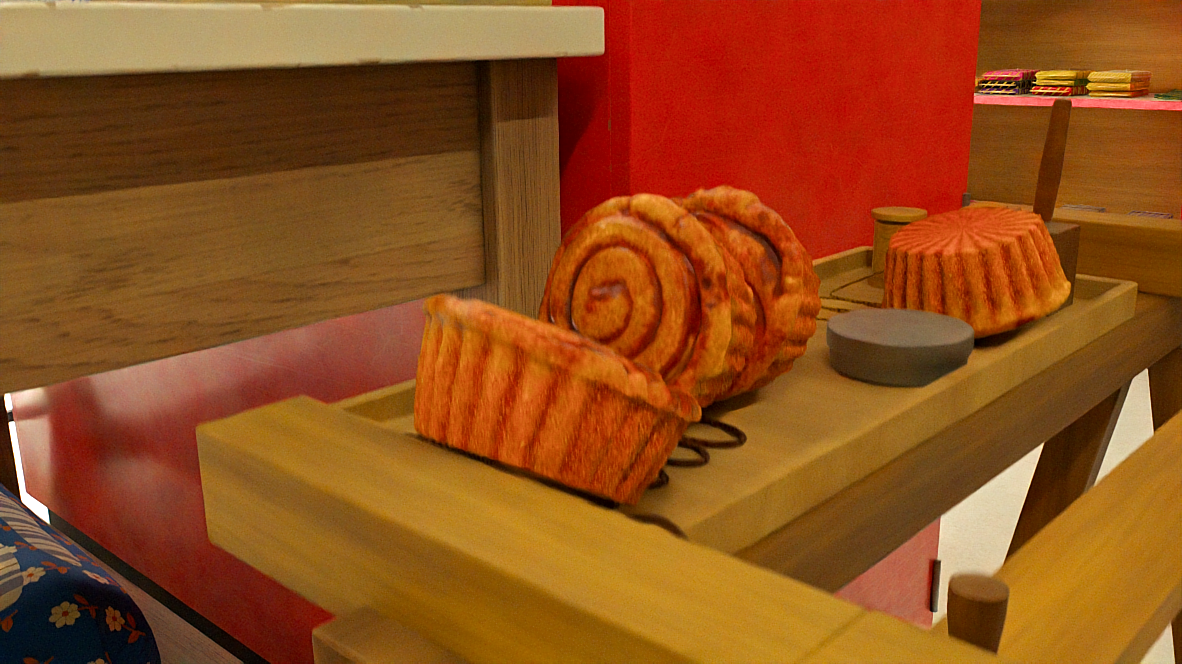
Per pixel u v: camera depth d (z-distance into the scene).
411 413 0.494
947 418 0.487
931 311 0.587
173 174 0.507
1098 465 0.836
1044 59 2.650
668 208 0.449
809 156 0.832
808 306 0.482
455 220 0.637
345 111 0.569
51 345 0.479
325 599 0.340
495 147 0.636
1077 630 0.275
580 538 0.290
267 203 0.545
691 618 0.250
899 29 0.900
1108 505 0.346
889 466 0.453
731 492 0.373
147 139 0.495
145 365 1.238
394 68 0.587
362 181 0.585
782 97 0.791
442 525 0.299
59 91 0.463
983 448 0.525
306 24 0.497
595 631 0.254
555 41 0.614
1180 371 0.766
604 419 0.337
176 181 0.508
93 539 1.467
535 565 0.276
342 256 0.584
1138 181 2.560
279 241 0.554
